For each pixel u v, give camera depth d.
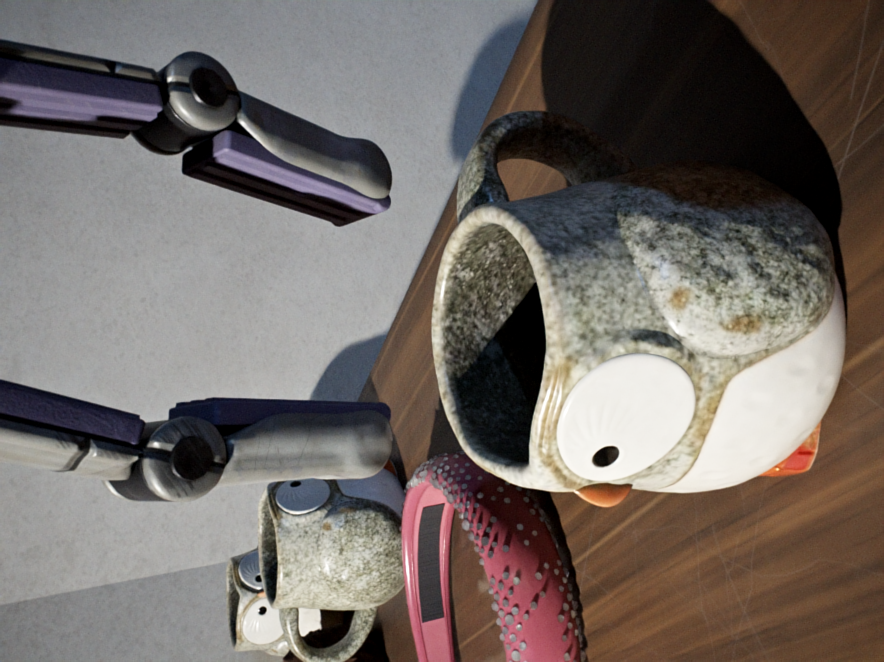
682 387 0.185
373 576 0.492
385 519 0.495
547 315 0.179
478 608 0.428
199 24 1.010
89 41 0.945
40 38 0.923
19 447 0.098
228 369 0.861
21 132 0.875
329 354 0.911
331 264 0.955
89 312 0.830
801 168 0.223
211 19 1.019
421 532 0.441
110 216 0.876
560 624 0.323
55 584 0.734
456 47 1.163
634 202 0.196
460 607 0.451
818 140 0.218
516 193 0.370
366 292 0.959
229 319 0.882
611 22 0.299
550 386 0.179
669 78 0.271
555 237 0.187
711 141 0.253
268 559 0.542
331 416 0.130
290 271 0.931
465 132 1.111
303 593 0.491
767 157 0.233
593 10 0.310
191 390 0.838
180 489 0.109
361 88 1.070
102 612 0.734
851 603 0.215
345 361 0.915
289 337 0.900
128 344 0.832
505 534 0.335
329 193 0.140
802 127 0.222
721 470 0.205
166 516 0.786
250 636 0.639
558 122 0.250
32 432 0.097
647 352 0.180
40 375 0.792
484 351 0.248
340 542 0.485
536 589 0.324
